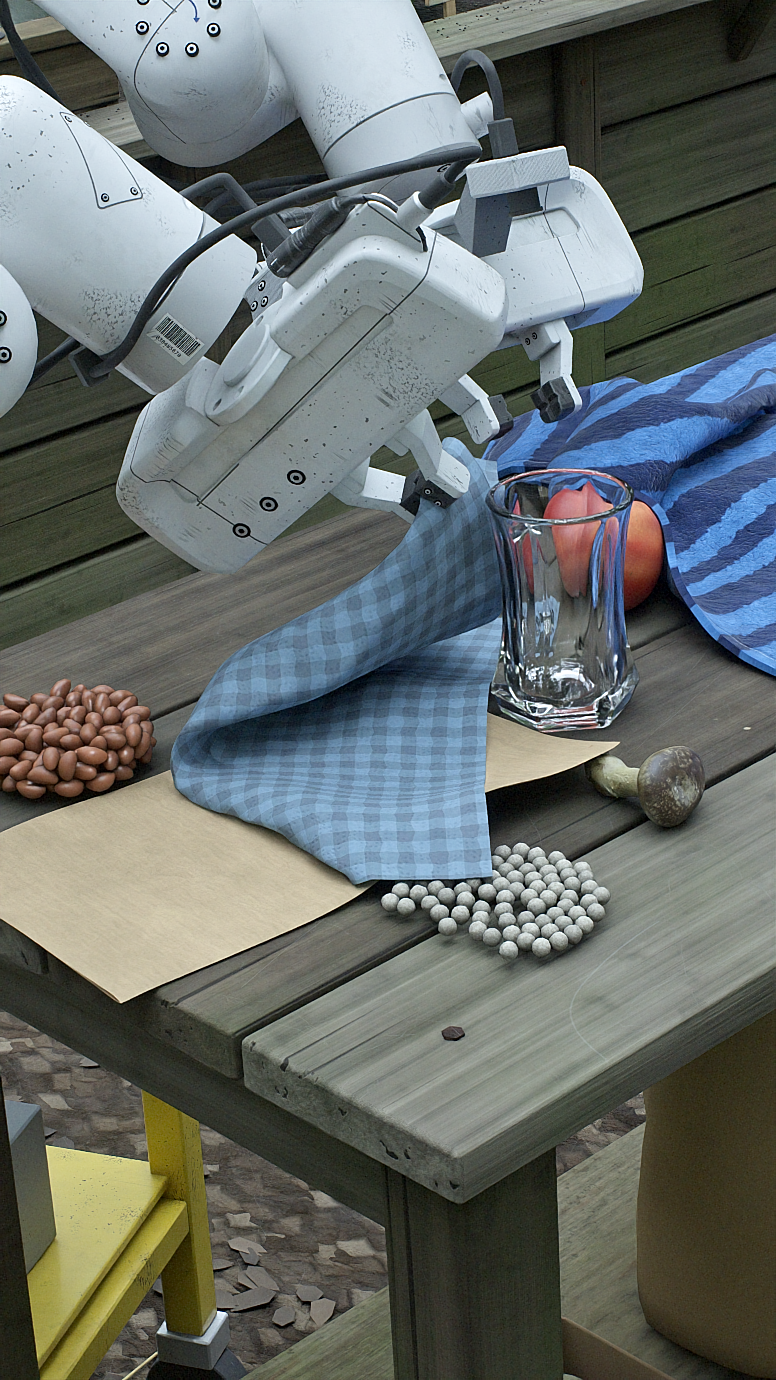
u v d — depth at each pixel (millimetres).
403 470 3403
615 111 3489
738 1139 1524
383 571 1263
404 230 1175
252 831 1225
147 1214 1880
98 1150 2331
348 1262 2178
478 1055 1062
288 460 1250
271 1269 2176
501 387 3484
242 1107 1178
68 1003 1252
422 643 1308
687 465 1514
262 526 1278
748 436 1559
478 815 1187
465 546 1288
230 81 1384
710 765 1265
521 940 1119
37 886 1195
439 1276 1091
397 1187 1092
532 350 1451
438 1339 1106
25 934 1157
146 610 1453
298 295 1197
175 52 1370
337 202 1175
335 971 1121
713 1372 1605
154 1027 1122
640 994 1095
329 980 1118
